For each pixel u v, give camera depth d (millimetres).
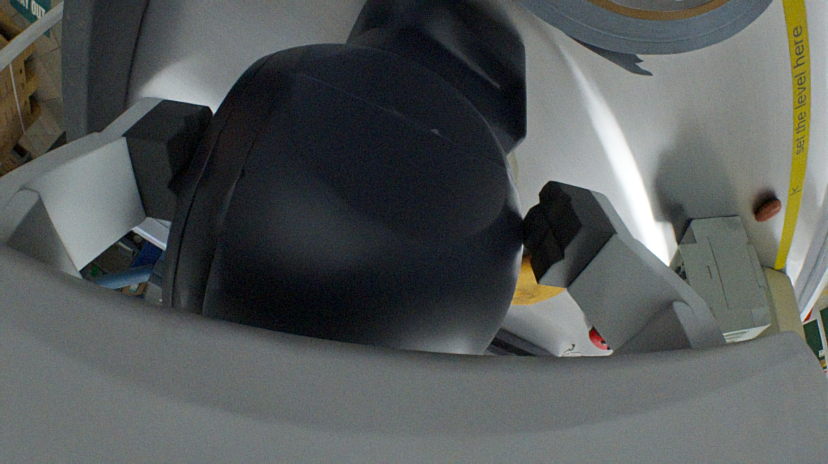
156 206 51
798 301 257
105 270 2280
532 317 362
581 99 147
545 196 72
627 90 137
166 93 180
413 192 54
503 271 64
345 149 52
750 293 147
